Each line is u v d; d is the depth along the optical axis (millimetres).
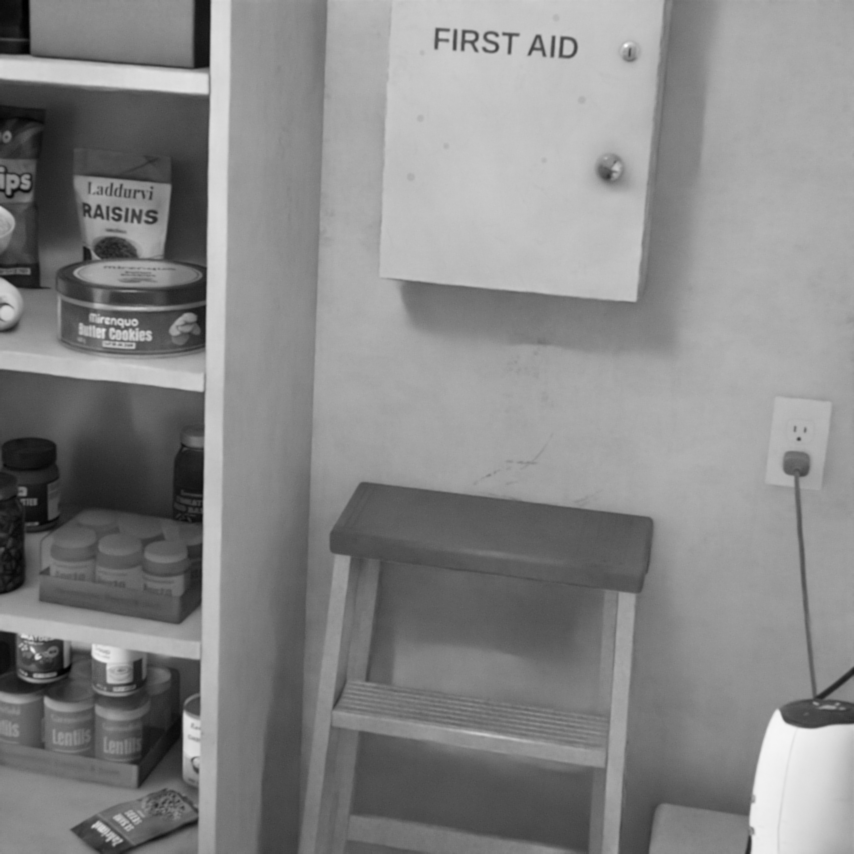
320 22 1931
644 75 1770
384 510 2021
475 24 1795
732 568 2038
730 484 2009
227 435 1742
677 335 1973
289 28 1806
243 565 1858
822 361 1944
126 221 1977
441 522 1994
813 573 2017
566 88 1792
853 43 1839
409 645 2164
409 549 1946
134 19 1660
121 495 2196
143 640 1811
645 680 2105
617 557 1921
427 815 2229
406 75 1827
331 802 2256
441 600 2137
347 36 1961
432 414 2069
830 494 1986
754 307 1944
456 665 2158
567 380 2018
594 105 1791
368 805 2245
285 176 1854
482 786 2198
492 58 1801
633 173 1802
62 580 1864
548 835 2197
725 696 2087
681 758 2124
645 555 1933
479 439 2064
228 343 1710
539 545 1944
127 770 2108
